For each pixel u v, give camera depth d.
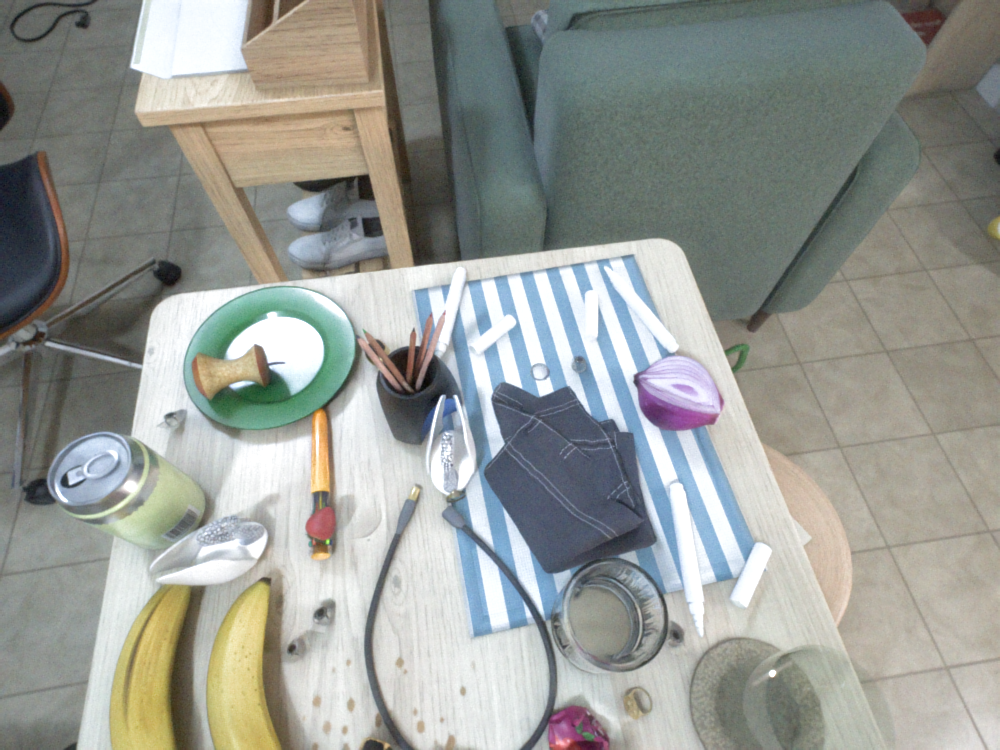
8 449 1.343
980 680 1.127
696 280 1.167
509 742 0.442
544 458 0.528
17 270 1.004
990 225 1.651
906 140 0.984
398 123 1.588
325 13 0.655
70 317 1.358
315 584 0.497
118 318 1.521
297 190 1.751
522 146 0.974
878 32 0.822
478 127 0.995
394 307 0.638
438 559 0.507
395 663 0.468
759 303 1.298
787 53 0.800
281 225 1.682
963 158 1.831
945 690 1.118
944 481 1.319
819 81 0.814
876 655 1.145
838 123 0.878
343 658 0.469
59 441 1.353
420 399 0.506
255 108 0.719
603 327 0.624
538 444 0.537
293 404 0.567
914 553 1.241
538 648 0.473
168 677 0.441
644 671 0.466
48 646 1.145
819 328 1.519
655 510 0.527
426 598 0.491
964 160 1.827
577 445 0.543
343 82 0.727
